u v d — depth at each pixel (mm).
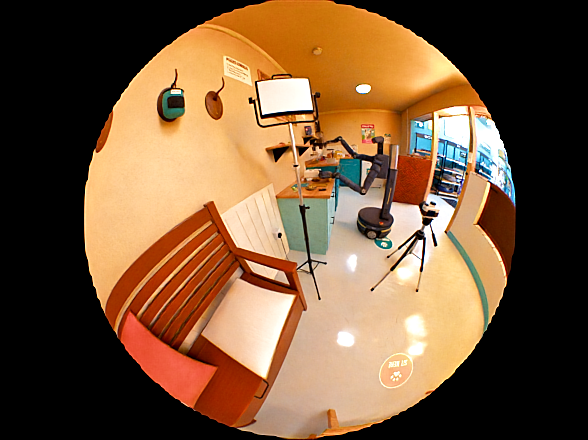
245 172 732
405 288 762
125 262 121
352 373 348
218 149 506
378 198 2443
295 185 1334
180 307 307
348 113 2559
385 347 432
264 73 605
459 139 1192
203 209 444
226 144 546
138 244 188
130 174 138
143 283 176
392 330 518
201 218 437
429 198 2101
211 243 490
